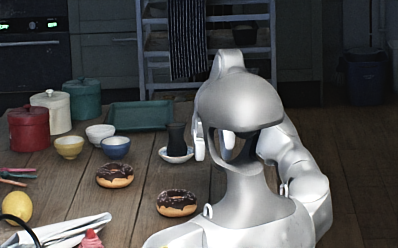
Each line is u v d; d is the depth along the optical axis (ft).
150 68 17.567
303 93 21.987
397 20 23.326
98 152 10.511
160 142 10.714
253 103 5.368
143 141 10.772
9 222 8.744
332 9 23.324
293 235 5.609
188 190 9.384
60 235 7.771
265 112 5.384
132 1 21.483
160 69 21.789
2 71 21.903
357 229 15.802
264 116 5.381
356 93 21.751
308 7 21.375
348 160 18.714
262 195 5.571
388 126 20.444
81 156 10.420
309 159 6.129
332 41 23.489
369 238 15.468
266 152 6.368
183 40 15.804
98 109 11.664
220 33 17.411
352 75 21.666
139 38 16.084
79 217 8.909
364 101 21.785
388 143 19.484
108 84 21.881
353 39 23.461
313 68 21.639
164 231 5.542
